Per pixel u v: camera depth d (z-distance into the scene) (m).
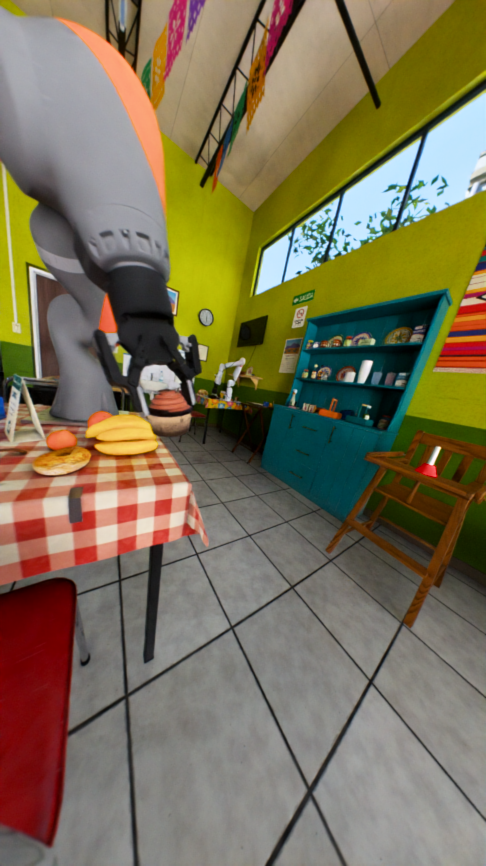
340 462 1.648
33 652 0.315
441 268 1.390
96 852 0.350
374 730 0.563
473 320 1.261
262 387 3.138
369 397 1.806
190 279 3.184
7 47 0.120
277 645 0.735
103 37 1.731
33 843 0.148
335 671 0.686
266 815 0.415
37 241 0.433
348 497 1.586
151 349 0.238
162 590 0.857
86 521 0.330
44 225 0.413
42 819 0.198
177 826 0.387
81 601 0.752
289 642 0.752
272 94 1.919
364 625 0.861
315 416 1.846
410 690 0.666
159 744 0.479
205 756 0.474
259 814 0.414
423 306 1.428
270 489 2.013
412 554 1.400
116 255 0.190
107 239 0.183
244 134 2.290
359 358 1.880
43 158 0.153
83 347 0.676
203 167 2.753
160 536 0.426
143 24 1.628
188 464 2.231
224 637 0.731
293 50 1.632
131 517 0.375
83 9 1.596
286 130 2.181
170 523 0.429
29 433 0.510
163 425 0.250
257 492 1.903
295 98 1.917
